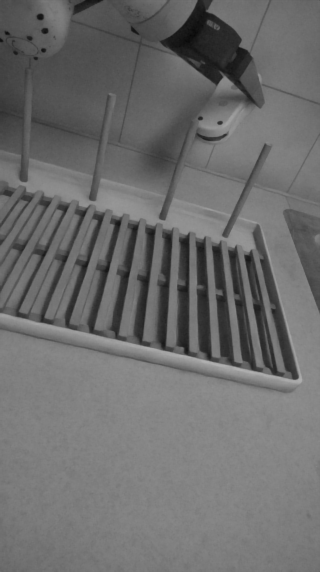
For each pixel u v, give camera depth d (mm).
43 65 547
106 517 223
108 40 522
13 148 516
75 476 235
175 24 352
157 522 228
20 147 524
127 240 425
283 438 296
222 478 259
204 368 312
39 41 329
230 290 386
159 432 272
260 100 476
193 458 264
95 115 590
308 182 640
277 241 528
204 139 477
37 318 301
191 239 435
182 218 493
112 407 276
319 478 279
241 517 244
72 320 301
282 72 534
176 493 244
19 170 470
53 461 238
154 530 225
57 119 597
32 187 450
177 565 215
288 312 417
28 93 387
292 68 530
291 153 610
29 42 330
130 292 343
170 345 310
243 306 395
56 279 350
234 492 255
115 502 230
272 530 243
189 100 567
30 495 220
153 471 250
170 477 250
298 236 549
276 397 325
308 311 428
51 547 205
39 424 252
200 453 268
